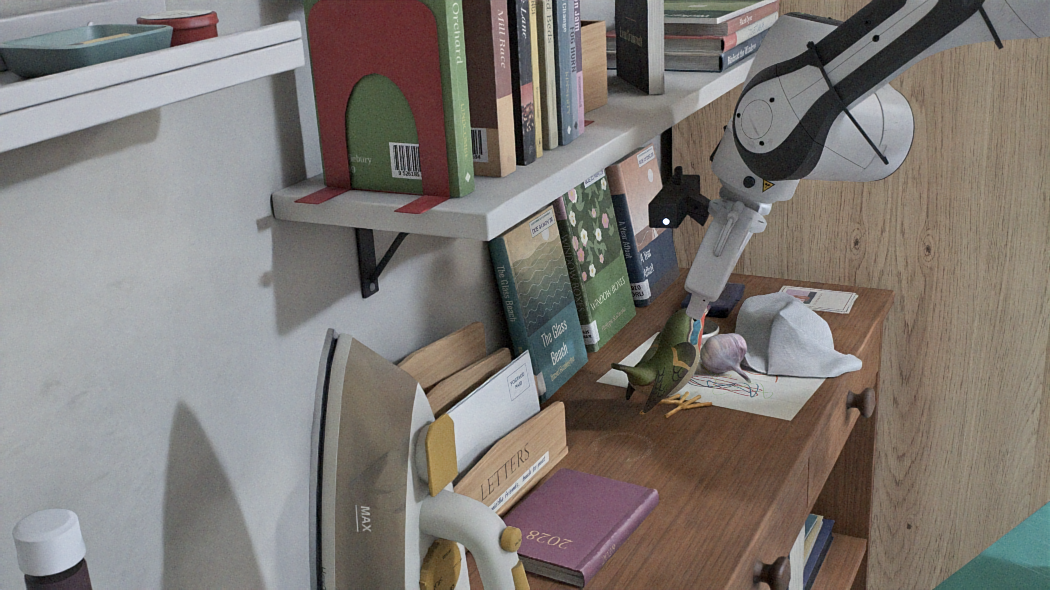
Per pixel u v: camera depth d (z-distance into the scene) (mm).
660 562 1026
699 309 1219
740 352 1365
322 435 809
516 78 963
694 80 1310
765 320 1452
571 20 1031
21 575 766
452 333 1174
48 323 762
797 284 1653
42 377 763
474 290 1277
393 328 1138
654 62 1231
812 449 1233
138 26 711
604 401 1333
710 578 1000
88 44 640
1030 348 1596
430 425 786
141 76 644
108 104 625
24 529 570
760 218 1216
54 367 771
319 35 906
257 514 981
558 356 1366
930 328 1649
